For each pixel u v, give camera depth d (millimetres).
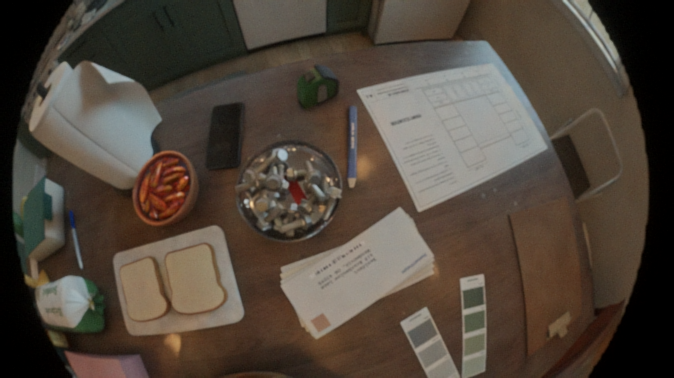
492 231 423
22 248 612
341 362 354
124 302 352
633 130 528
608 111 744
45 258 359
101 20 785
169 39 1220
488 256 409
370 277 390
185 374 330
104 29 860
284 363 350
